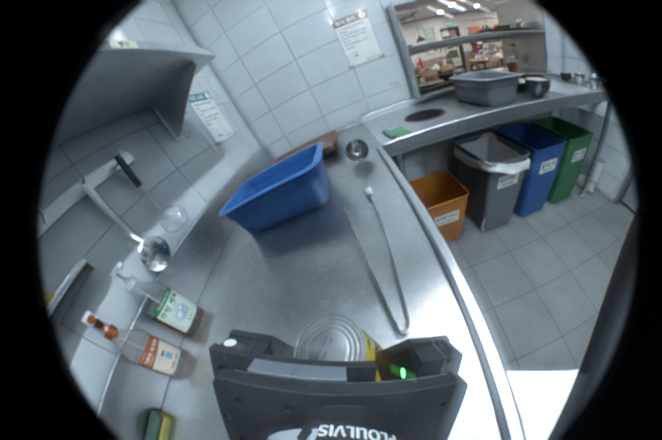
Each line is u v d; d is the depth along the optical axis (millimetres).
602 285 467
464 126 587
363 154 660
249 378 54
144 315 313
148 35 361
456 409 50
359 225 415
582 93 359
